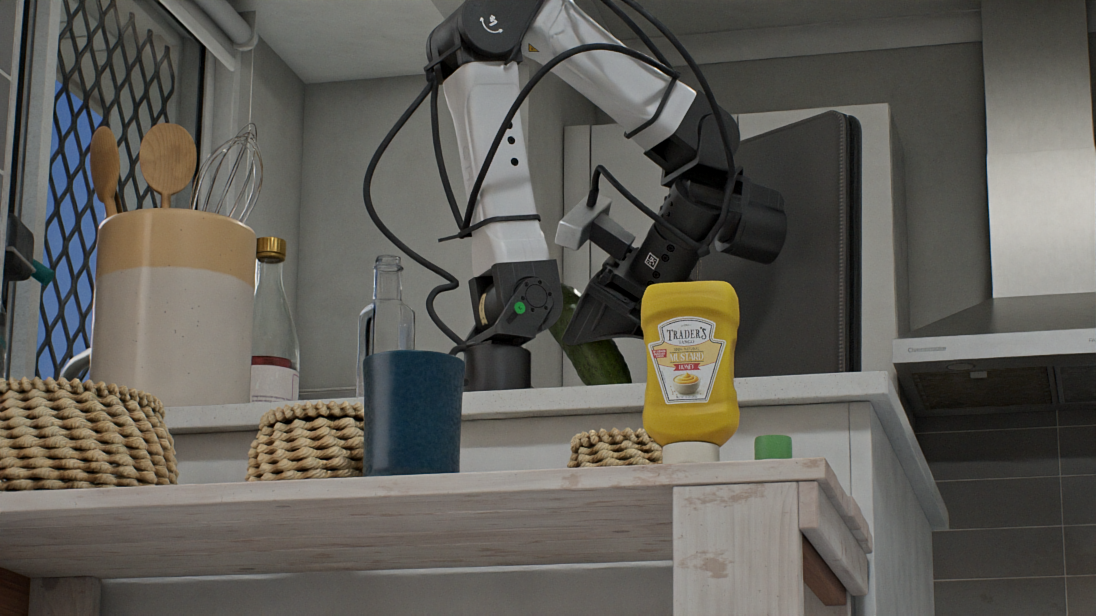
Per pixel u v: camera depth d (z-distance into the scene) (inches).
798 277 91.87
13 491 73.53
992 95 196.29
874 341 188.17
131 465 74.71
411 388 69.93
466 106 87.11
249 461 75.13
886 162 191.96
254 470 74.73
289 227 187.52
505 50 87.02
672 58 212.36
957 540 194.58
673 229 89.71
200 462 82.74
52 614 81.07
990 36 197.73
